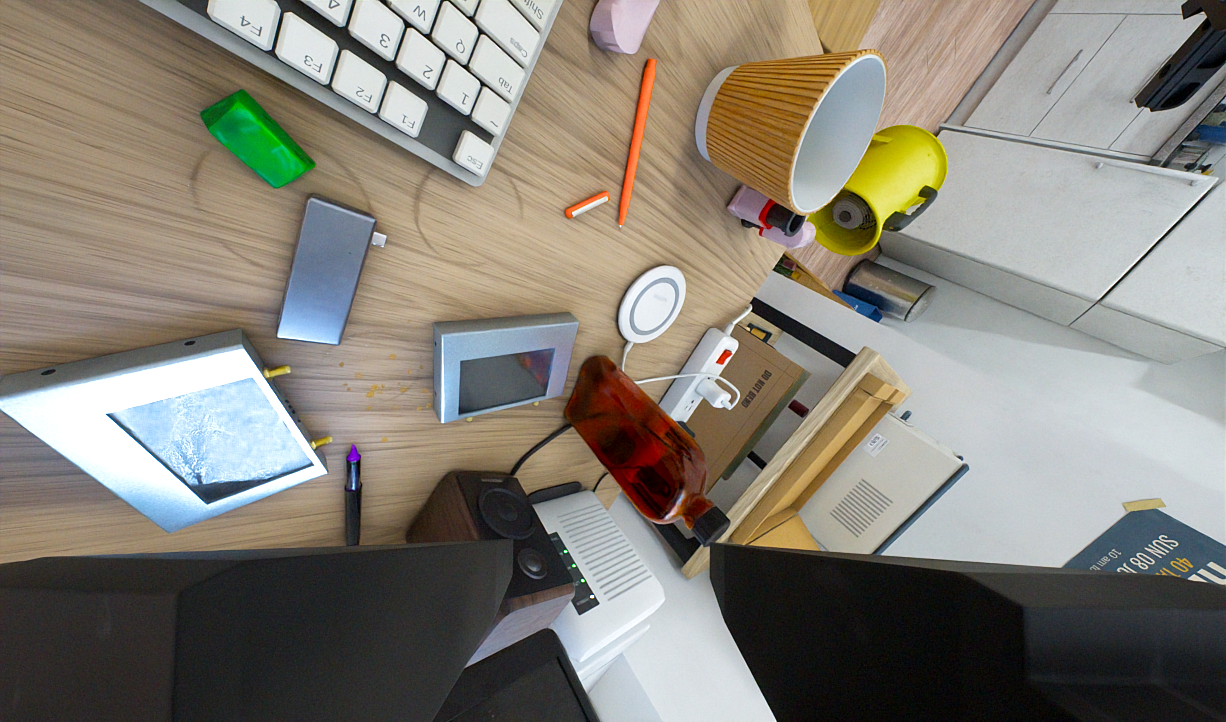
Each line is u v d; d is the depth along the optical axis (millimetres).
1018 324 2331
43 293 172
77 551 237
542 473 497
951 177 2120
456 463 392
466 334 288
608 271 364
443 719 194
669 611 628
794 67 258
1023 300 2172
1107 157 1797
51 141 151
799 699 63
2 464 196
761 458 1451
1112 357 2080
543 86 242
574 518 514
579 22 234
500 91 205
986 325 2424
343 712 50
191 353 201
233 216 193
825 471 876
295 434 255
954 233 2084
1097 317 1878
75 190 161
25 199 155
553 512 508
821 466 837
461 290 288
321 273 221
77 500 223
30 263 165
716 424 799
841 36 503
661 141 316
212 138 175
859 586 51
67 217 164
